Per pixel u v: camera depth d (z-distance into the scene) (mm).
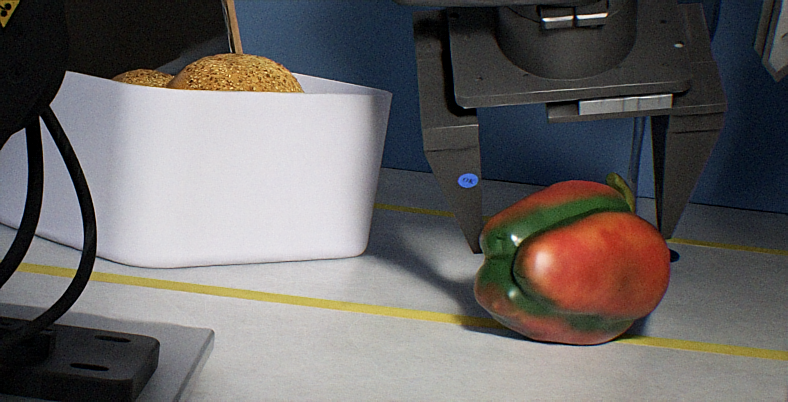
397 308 909
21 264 926
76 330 707
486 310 926
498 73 801
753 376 829
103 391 638
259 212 979
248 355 782
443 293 961
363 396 731
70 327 711
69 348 677
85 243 668
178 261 951
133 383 644
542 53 786
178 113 933
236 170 963
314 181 1000
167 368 704
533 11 771
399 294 947
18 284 879
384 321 877
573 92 790
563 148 1435
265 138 971
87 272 657
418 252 1079
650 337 895
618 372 814
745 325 949
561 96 792
